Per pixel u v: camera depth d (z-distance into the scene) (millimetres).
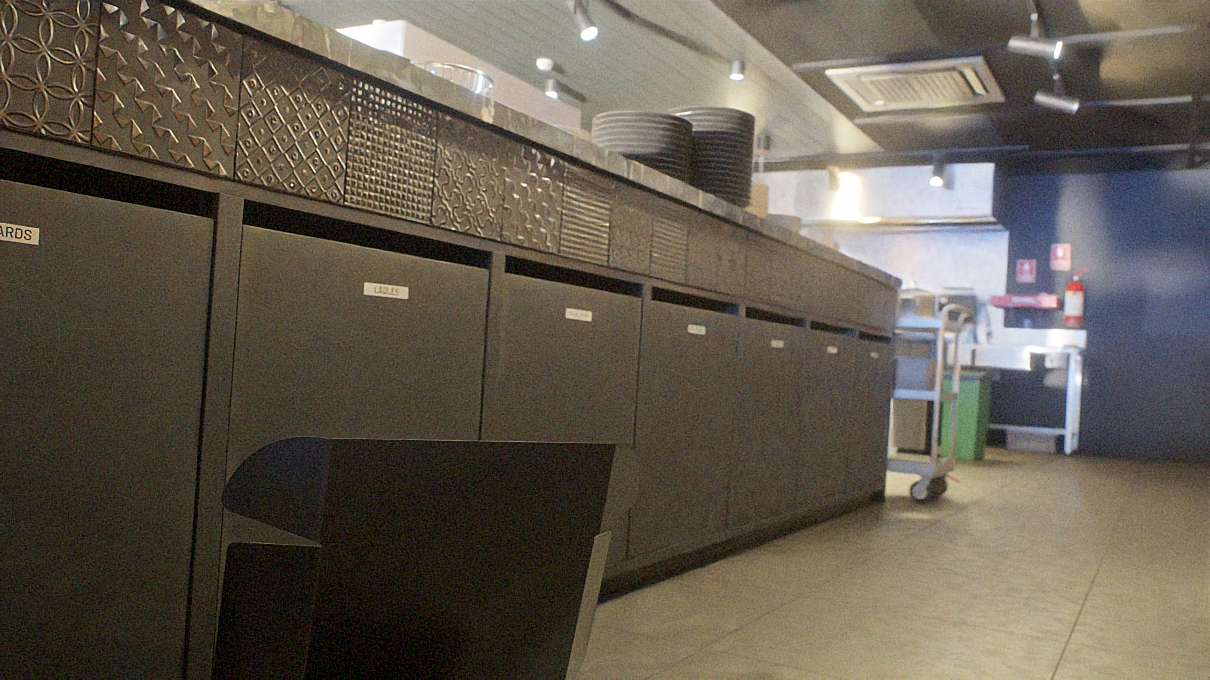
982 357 8584
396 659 1048
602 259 2146
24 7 1058
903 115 7297
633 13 5528
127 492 1193
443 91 1630
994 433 9167
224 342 1302
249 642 1027
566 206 2011
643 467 2367
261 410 1364
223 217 1291
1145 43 5942
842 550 3122
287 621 1003
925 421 7102
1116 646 2150
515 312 1878
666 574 2599
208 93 1262
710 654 1898
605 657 1837
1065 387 8886
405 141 1586
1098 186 8826
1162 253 8553
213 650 1314
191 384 1264
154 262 1211
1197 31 5258
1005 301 8818
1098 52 5678
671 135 2616
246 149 1318
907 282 9621
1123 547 3543
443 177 1671
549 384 1992
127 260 1179
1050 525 3995
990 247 9255
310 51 1381
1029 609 2456
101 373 1157
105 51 1140
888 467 4512
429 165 1639
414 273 1624
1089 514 4433
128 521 1196
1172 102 6556
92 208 1138
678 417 2522
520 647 1115
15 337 1069
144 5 1179
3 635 1073
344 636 1013
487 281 1797
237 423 1330
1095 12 5080
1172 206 8532
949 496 4791
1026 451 8540
